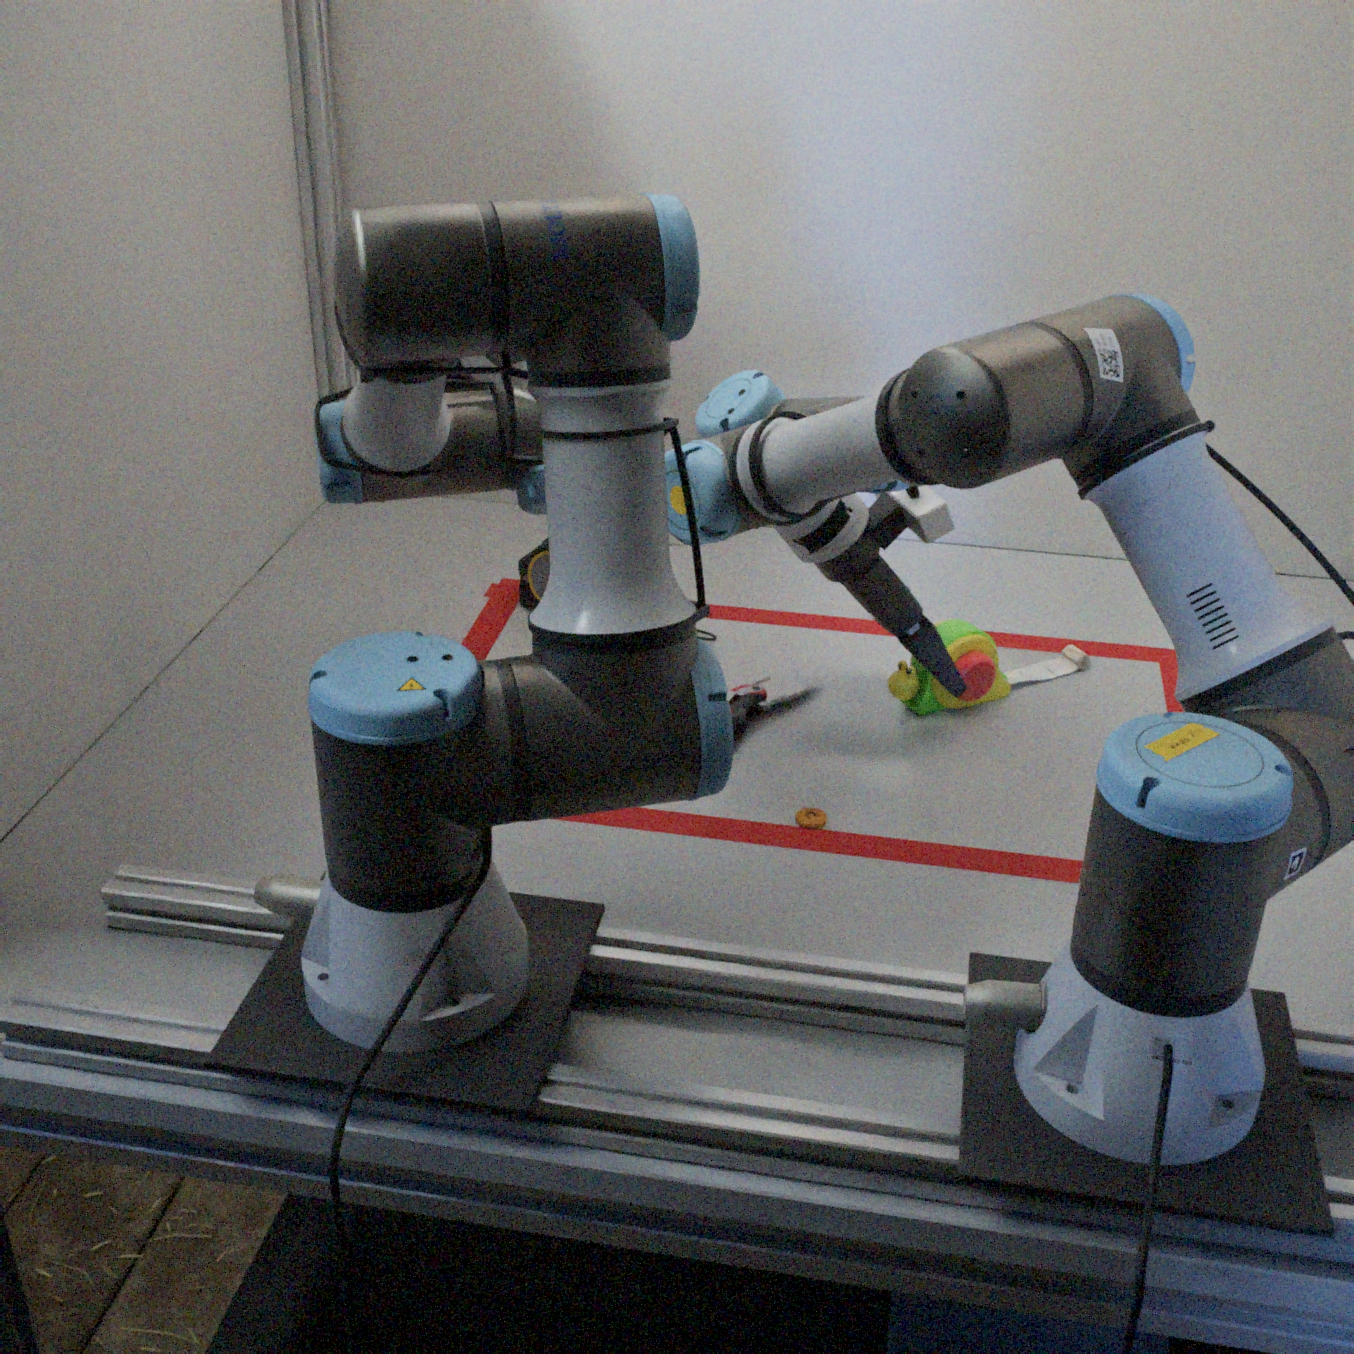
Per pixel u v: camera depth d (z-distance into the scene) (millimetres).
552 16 1416
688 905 1075
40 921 1049
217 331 1369
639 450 840
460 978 901
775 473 965
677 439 866
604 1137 879
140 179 1218
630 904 1075
